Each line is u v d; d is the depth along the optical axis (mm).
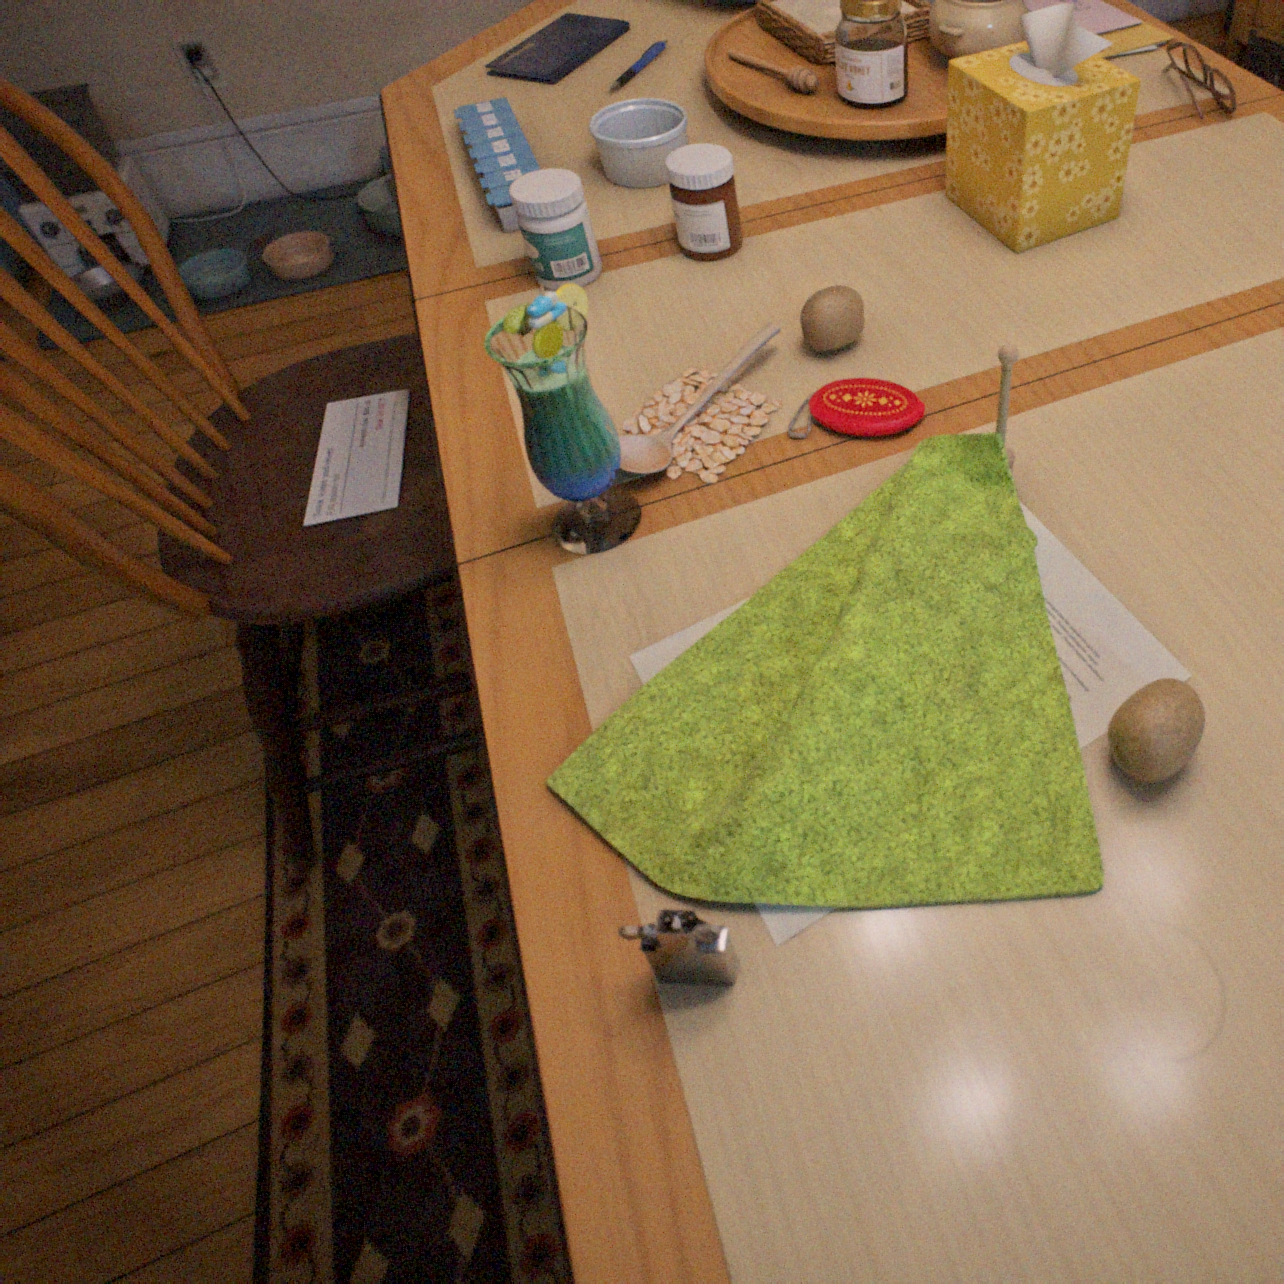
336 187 2412
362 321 2022
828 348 720
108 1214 960
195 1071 1048
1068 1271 352
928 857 454
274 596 955
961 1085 393
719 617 560
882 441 667
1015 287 797
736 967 421
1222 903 444
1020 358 731
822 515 617
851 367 724
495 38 1185
